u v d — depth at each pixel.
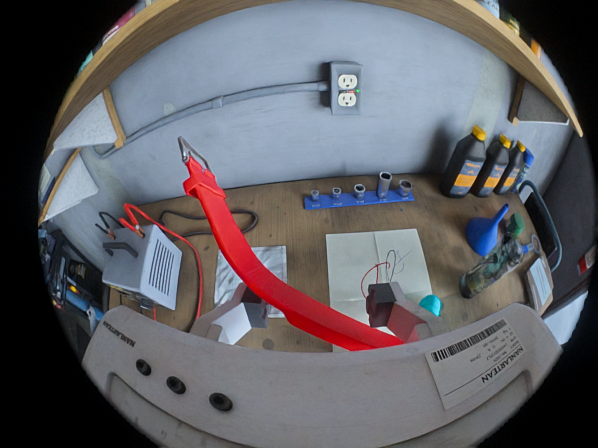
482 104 0.365
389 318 0.088
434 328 0.064
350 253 0.439
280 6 0.204
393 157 0.533
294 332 0.347
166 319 0.339
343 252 0.441
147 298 0.283
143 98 0.278
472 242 0.423
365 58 0.314
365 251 0.440
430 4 0.086
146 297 0.277
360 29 0.257
